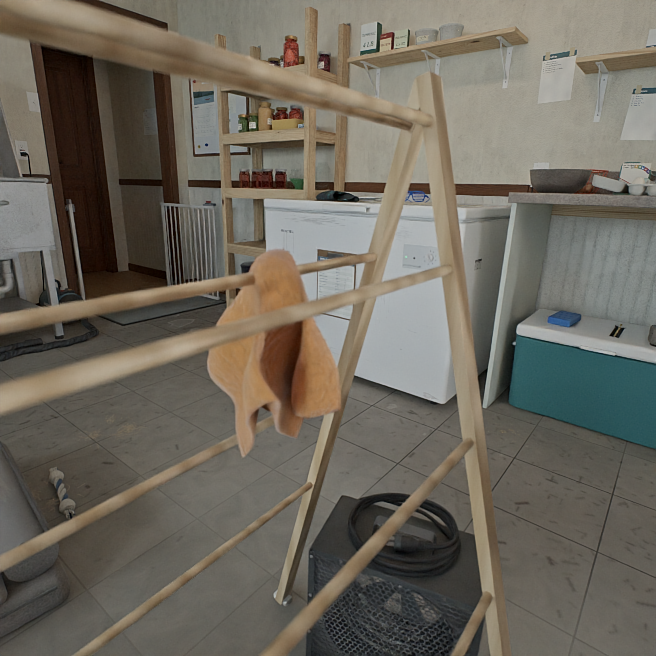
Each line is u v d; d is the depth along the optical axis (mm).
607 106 1923
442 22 2268
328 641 831
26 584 955
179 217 3630
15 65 2753
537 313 2033
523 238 1849
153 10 3330
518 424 1820
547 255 2202
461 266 563
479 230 1801
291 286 453
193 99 3564
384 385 2152
